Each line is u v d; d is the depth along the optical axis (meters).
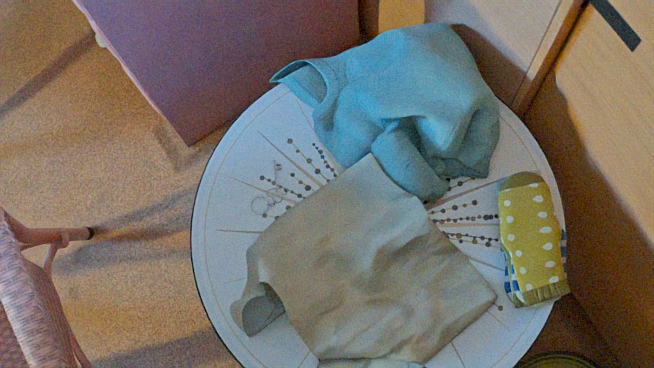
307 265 0.961
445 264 0.979
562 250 0.944
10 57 1.674
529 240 0.937
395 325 0.930
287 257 0.957
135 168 1.558
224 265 0.997
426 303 0.945
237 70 1.395
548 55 0.894
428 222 0.945
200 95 1.391
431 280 0.972
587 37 0.817
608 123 0.892
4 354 1.023
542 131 1.111
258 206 1.022
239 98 1.510
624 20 0.719
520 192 0.961
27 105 1.626
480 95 0.937
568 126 1.012
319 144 1.047
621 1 0.704
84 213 1.531
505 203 0.957
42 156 1.580
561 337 1.397
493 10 0.950
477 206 1.006
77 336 1.444
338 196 1.010
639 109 0.798
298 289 0.938
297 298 0.931
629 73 0.775
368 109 0.984
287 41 1.414
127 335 1.442
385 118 0.953
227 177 1.038
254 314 0.974
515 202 0.955
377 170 0.956
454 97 0.939
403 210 0.975
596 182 1.028
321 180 1.029
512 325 0.951
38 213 1.536
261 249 0.959
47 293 1.113
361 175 0.979
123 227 1.516
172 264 1.486
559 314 1.412
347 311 0.953
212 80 1.368
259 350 0.958
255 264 0.951
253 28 1.288
